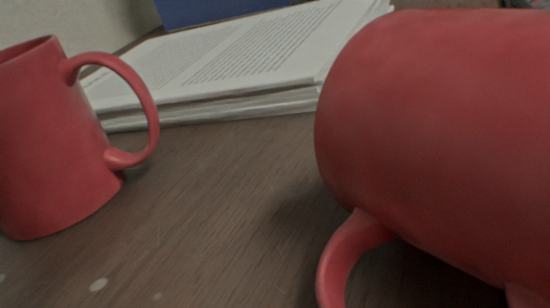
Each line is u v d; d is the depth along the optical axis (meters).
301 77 0.325
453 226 0.131
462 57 0.132
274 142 0.310
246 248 0.223
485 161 0.118
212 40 0.507
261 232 0.230
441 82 0.133
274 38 0.436
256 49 0.422
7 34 0.678
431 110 0.133
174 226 0.259
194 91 0.372
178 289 0.213
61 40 0.751
